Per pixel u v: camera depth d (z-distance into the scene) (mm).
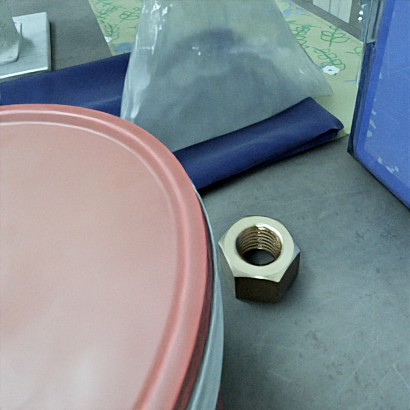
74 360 105
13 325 114
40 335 111
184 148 368
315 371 227
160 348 106
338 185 333
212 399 118
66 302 118
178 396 95
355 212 311
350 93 437
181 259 124
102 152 170
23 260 130
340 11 620
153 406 93
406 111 274
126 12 664
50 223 142
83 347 108
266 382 224
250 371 228
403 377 223
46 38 561
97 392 99
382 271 271
